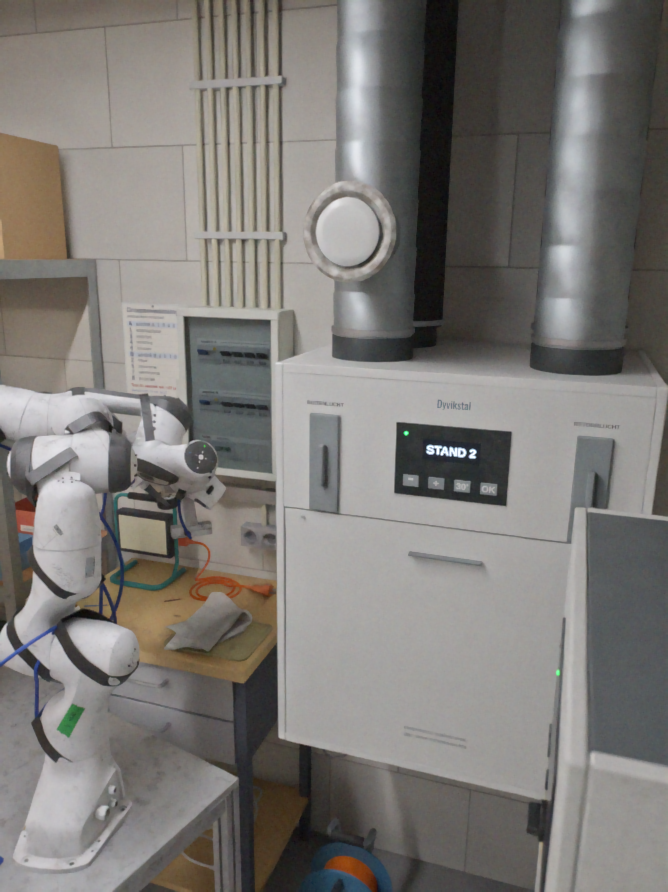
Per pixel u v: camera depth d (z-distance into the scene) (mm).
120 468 1277
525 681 1375
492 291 1761
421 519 1362
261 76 1787
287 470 1426
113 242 2055
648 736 561
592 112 1181
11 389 1444
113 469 1272
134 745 1524
